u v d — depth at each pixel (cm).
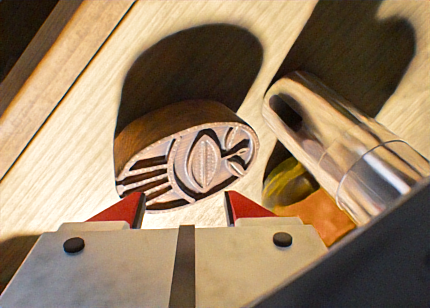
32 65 19.9
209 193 24.2
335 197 20.3
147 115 22.6
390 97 31.1
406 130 34.7
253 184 30.8
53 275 10.1
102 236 11.8
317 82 24.1
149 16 19.9
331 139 20.6
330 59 26.3
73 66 19.9
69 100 20.8
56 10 21.2
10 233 24.5
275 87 25.0
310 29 24.2
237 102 25.4
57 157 22.6
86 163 23.6
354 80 28.4
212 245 11.4
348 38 25.8
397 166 17.9
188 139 21.2
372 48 27.2
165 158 21.4
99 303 9.1
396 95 31.3
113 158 22.4
